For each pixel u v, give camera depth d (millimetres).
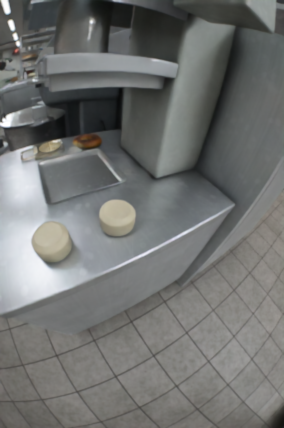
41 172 422
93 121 789
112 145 584
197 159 498
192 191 450
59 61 161
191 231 362
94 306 403
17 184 393
